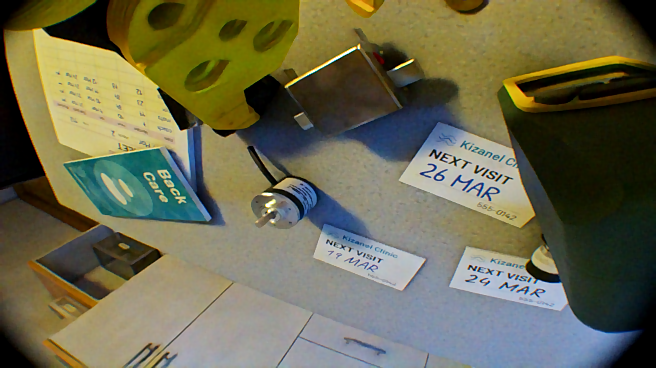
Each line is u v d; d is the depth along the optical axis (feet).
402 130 0.639
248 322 4.157
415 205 0.726
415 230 0.765
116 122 0.952
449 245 0.751
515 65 0.497
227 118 0.277
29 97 1.140
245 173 0.884
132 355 3.474
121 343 3.596
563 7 0.421
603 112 0.182
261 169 0.779
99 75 0.868
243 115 0.299
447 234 0.736
